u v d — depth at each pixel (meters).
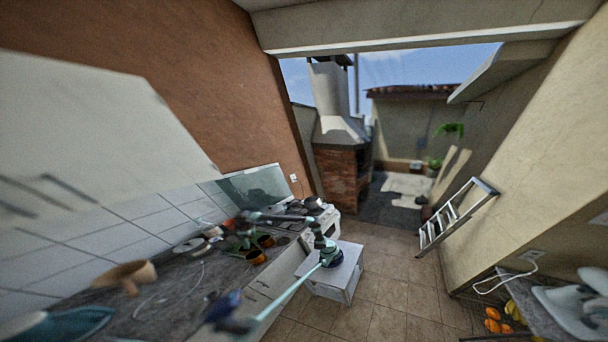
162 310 0.587
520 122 0.910
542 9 0.645
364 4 0.762
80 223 0.554
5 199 0.337
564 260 0.698
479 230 1.069
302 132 1.559
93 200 0.416
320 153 1.797
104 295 0.629
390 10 0.754
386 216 2.465
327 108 1.627
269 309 0.475
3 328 0.405
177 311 0.586
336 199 2.312
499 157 1.037
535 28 0.698
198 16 0.716
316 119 1.712
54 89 0.358
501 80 1.171
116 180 0.463
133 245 0.682
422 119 3.815
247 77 0.969
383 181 4.136
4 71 0.313
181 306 0.602
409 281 1.414
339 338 1.011
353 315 1.139
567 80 0.670
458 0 0.683
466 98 1.820
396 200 3.044
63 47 0.470
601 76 0.543
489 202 1.030
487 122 1.333
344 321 1.101
